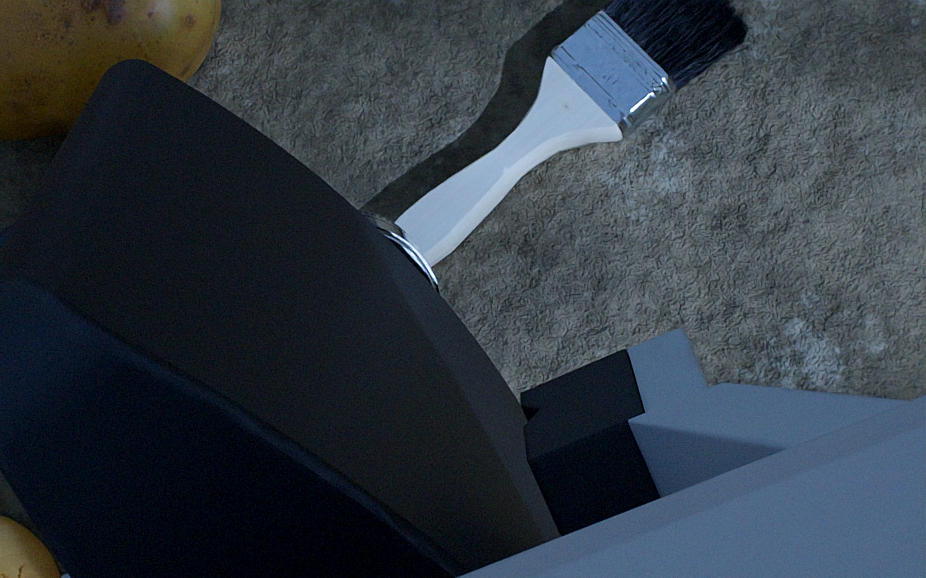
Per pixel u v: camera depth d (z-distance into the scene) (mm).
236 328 117
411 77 596
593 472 116
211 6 577
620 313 555
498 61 591
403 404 134
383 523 105
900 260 542
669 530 77
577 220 568
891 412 80
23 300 100
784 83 568
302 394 114
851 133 559
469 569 108
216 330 114
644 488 117
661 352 124
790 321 543
